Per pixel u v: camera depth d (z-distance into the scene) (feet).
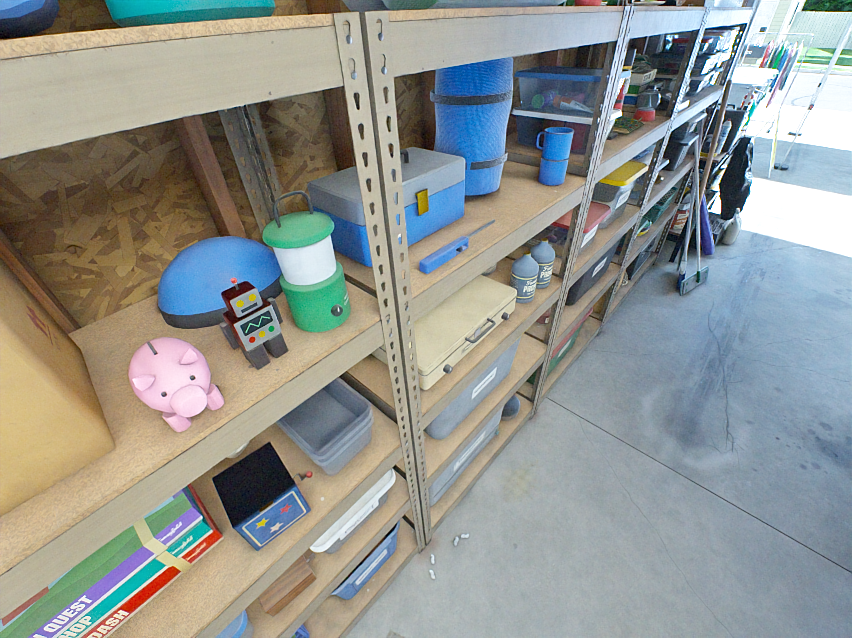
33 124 0.921
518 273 4.296
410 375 2.900
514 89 5.349
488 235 3.081
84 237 2.484
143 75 1.044
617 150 4.345
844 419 6.434
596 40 2.881
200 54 1.121
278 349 2.046
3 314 1.365
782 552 4.916
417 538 4.816
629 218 6.221
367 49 1.526
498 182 3.552
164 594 2.451
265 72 1.279
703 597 4.601
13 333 1.347
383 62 1.601
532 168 4.334
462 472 5.721
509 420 6.431
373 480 3.201
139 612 2.372
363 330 2.271
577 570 4.939
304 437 3.377
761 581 4.679
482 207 3.528
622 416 6.784
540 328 6.025
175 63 1.086
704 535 5.162
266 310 1.886
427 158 3.078
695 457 6.081
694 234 11.111
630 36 3.307
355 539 3.704
